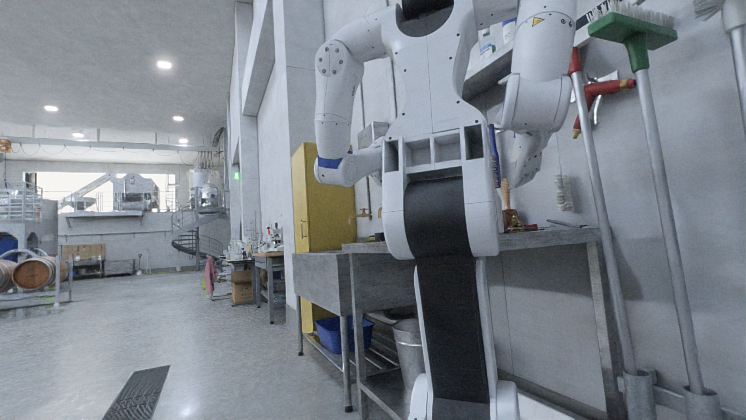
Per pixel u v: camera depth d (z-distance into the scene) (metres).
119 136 19.369
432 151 0.643
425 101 0.667
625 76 1.088
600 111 1.159
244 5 9.667
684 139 0.956
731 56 0.866
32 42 10.791
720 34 0.884
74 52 11.453
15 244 8.997
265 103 8.016
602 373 1.104
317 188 3.014
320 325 2.326
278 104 4.048
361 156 0.935
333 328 2.527
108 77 13.173
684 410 0.855
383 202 0.639
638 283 1.068
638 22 0.814
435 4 0.724
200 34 10.955
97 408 2.008
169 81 13.789
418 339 1.445
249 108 8.906
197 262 16.675
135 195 18.623
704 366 0.928
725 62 0.877
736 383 0.872
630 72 1.074
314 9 3.838
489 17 0.685
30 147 19.511
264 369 2.469
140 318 4.856
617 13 0.780
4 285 6.753
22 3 9.154
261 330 3.656
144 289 9.128
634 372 0.922
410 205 0.614
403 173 0.642
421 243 0.614
